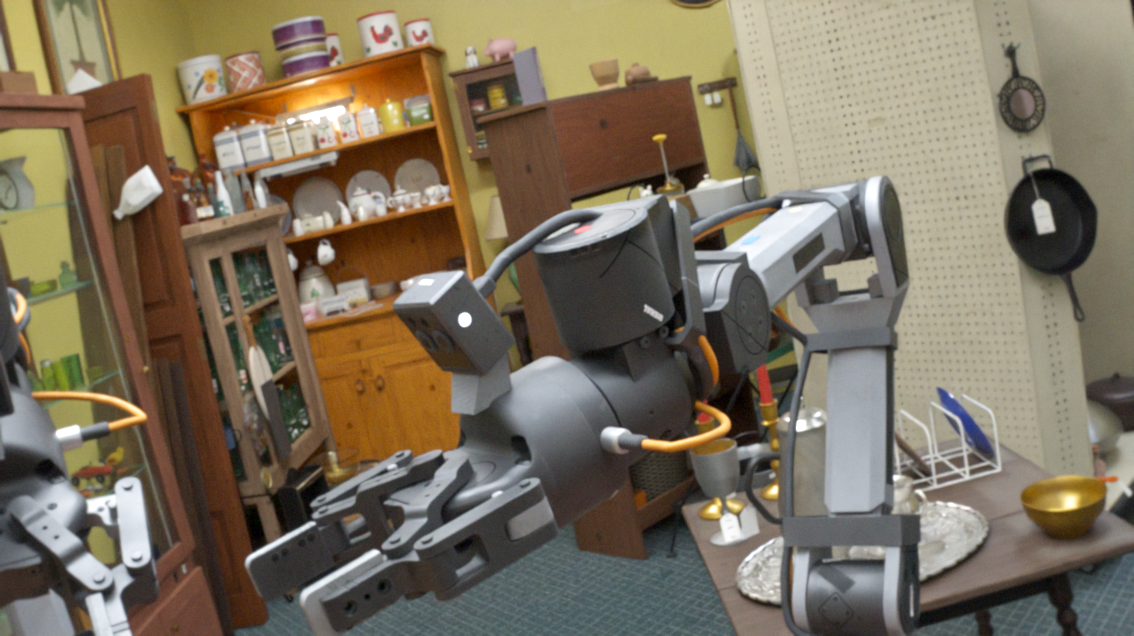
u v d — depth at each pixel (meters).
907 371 2.959
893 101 2.767
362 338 4.925
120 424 0.538
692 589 3.339
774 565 1.640
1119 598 2.613
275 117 5.241
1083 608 2.617
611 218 0.529
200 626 3.188
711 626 3.059
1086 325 3.554
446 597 0.420
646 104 3.751
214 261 4.816
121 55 4.348
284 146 4.908
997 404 2.761
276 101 5.228
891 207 0.810
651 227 0.532
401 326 4.907
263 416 4.134
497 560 0.430
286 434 4.239
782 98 3.042
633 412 0.514
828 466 0.818
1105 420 3.079
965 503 1.693
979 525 1.572
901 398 2.997
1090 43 3.286
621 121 3.659
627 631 3.151
